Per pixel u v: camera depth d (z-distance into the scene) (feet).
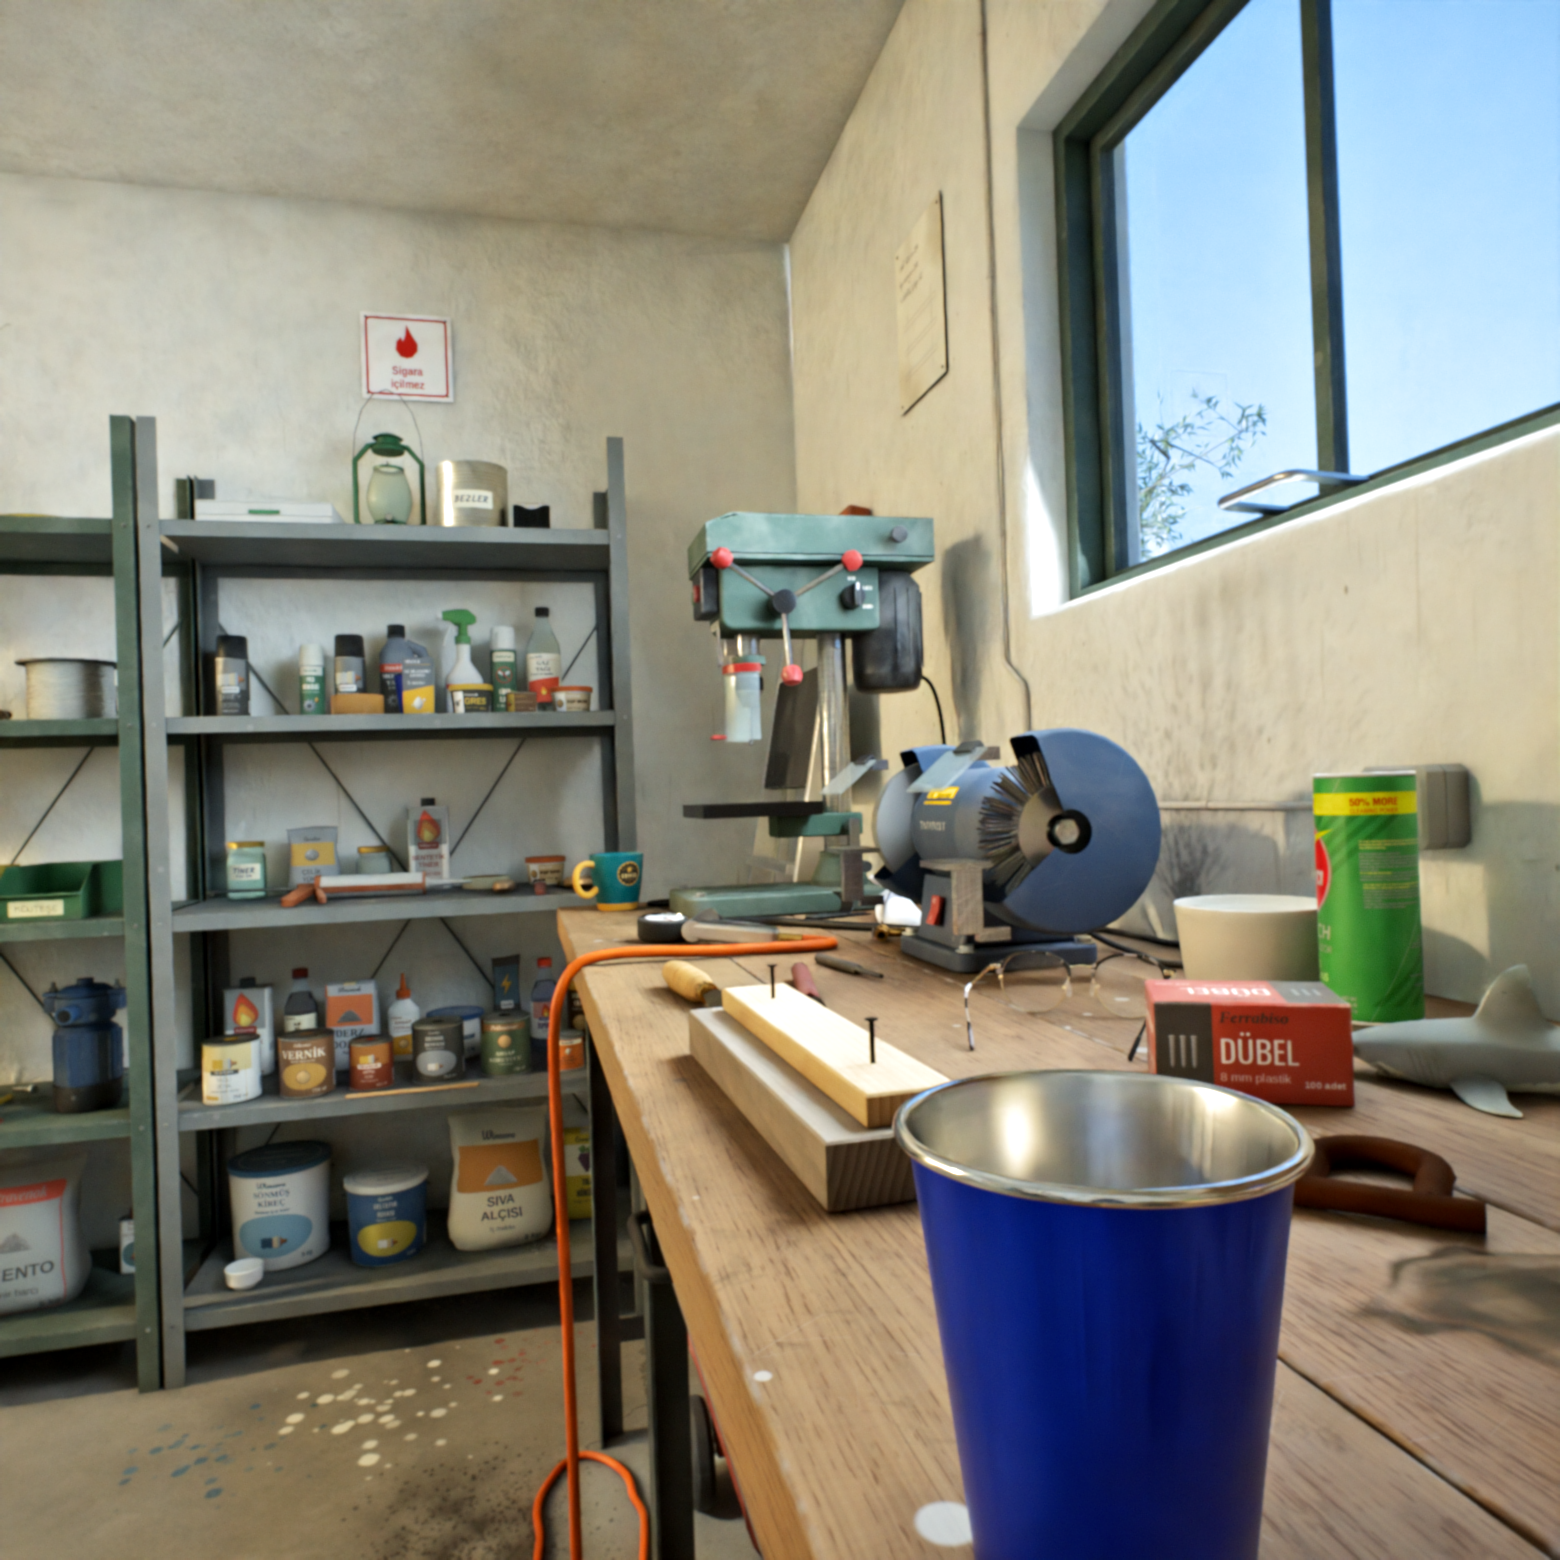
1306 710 3.234
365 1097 6.728
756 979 3.365
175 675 7.706
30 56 6.365
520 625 8.278
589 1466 5.542
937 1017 2.711
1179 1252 0.643
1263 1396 0.688
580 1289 7.552
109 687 6.823
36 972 7.469
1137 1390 0.653
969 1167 0.682
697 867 8.575
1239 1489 0.679
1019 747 3.240
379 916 6.761
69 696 6.601
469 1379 6.421
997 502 5.146
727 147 7.497
